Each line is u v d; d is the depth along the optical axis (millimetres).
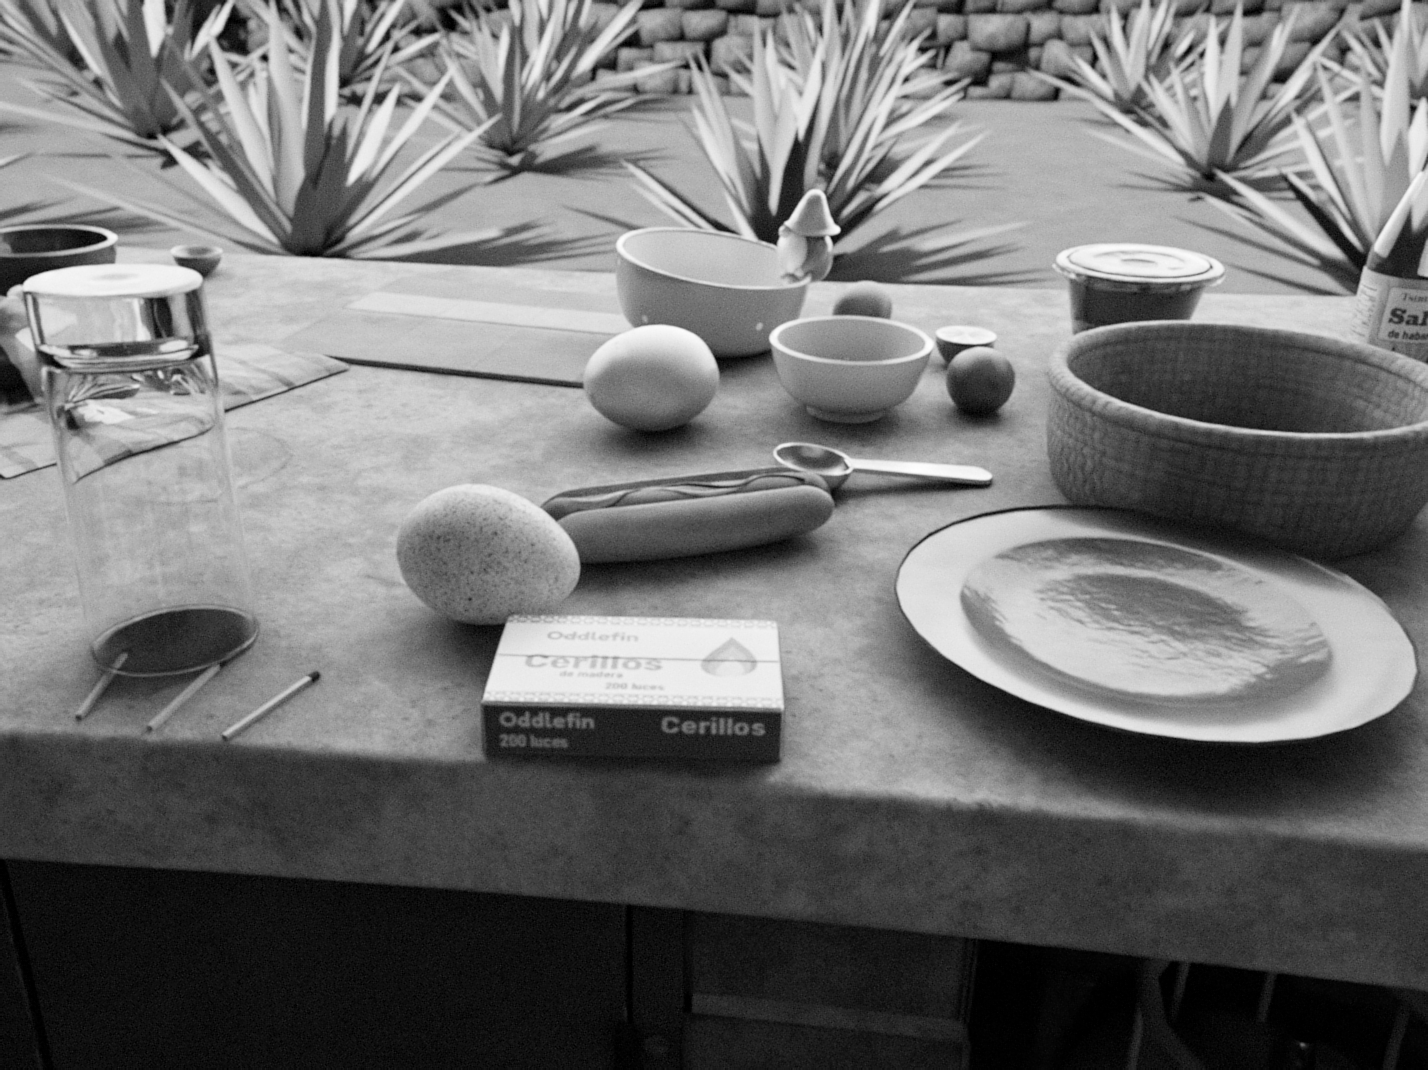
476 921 541
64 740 482
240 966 566
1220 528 609
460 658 532
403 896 540
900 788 457
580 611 570
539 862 481
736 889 476
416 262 4855
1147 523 616
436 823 478
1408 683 490
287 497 677
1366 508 611
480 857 483
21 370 788
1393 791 463
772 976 531
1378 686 488
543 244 5160
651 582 596
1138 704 475
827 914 476
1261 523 613
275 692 508
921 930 474
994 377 782
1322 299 1049
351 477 702
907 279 4731
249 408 796
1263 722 465
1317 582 564
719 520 604
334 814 482
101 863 505
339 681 516
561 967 547
